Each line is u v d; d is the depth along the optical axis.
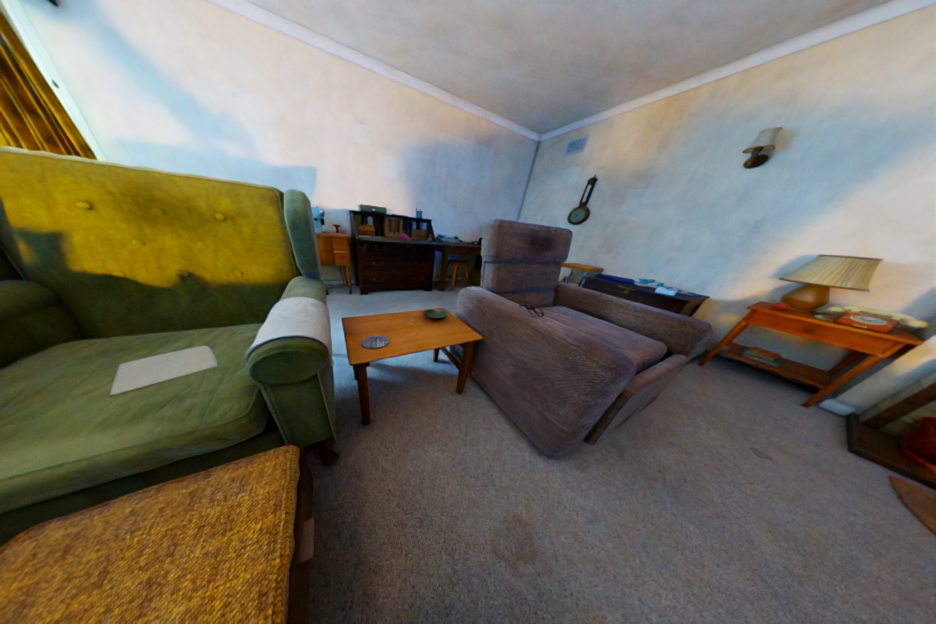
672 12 1.171
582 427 0.613
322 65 1.646
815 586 0.519
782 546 0.587
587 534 0.572
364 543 0.516
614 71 1.604
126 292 0.659
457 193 2.626
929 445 0.811
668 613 0.459
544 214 2.851
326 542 0.512
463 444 0.780
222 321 0.792
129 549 0.297
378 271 2.216
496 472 0.699
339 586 0.452
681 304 1.459
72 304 0.625
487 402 0.985
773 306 1.235
